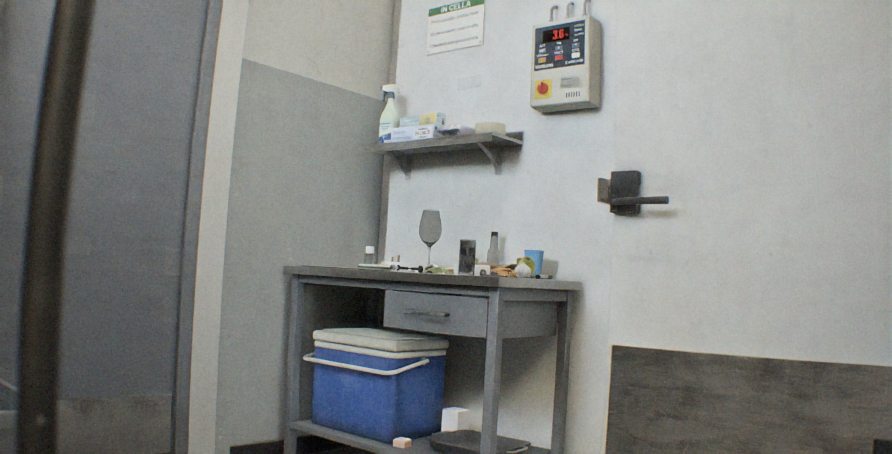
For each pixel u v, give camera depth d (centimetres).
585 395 242.9
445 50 298.3
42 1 218.5
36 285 51.0
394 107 299.7
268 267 269.1
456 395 277.9
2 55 208.7
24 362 50.4
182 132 262.7
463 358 277.6
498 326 211.0
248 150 262.3
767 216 201.2
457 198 287.2
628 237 229.4
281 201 274.2
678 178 220.3
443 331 222.7
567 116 258.5
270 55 269.9
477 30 288.4
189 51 264.4
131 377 244.7
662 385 216.6
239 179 259.2
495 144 272.2
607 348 230.1
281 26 273.8
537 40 258.2
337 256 296.4
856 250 183.8
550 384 252.1
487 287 214.4
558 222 256.8
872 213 181.8
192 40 265.3
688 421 209.9
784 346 194.2
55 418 51.8
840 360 183.5
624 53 236.1
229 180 256.2
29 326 50.7
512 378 262.5
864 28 186.2
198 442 255.3
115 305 240.9
